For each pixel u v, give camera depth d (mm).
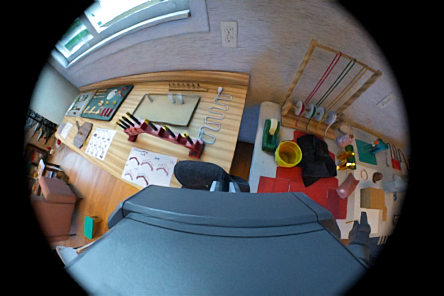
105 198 1231
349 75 321
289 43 334
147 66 606
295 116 543
